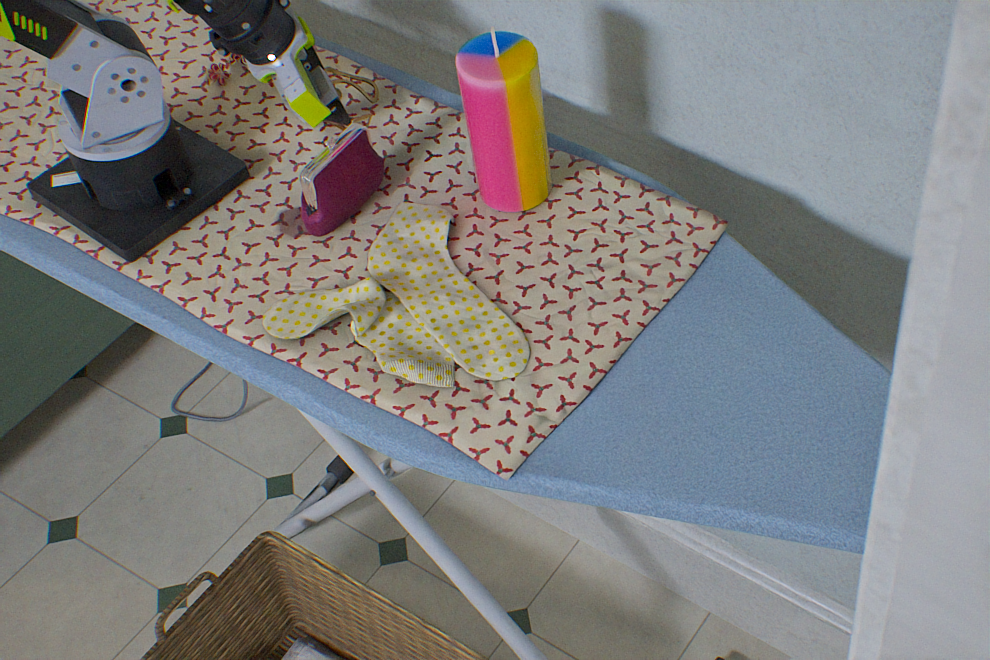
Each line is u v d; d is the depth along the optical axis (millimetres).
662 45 1311
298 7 1613
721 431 1115
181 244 1284
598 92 1409
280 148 1362
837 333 1173
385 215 1294
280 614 2006
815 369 1150
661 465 1098
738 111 1312
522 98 1191
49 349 2187
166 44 1473
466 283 1229
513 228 1274
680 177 1425
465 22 1456
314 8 1596
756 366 1156
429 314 1206
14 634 2077
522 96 1189
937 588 390
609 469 1098
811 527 1056
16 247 1301
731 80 1290
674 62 1317
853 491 1072
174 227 1290
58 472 2258
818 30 1192
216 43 1263
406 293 1219
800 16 1193
